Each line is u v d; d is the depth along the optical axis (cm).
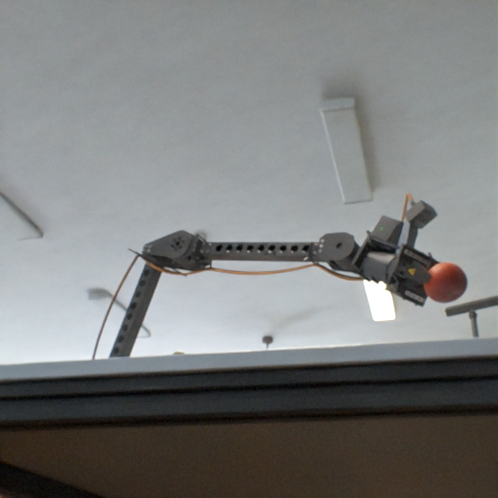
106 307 761.7
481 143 492.1
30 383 73.4
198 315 795.9
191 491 142.0
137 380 70.7
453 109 459.6
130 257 666.7
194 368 68.8
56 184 553.1
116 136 494.5
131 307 154.6
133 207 582.5
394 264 115.2
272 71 430.9
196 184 548.5
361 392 64.9
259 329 831.6
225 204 574.8
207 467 116.9
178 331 843.9
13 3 386.6
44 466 119.6
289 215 588.5
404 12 386.0
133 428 92.2
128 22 397.3
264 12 388.3
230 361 68.2
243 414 67.0
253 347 889.7
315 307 767.0
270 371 67.8
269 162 519.1
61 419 70.7
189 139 495.7
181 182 546.4
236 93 450.1
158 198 568.7
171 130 486.8
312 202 568.8
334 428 89.6
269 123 477.3
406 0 378.4
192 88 446.8
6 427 74.7
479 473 116.2
